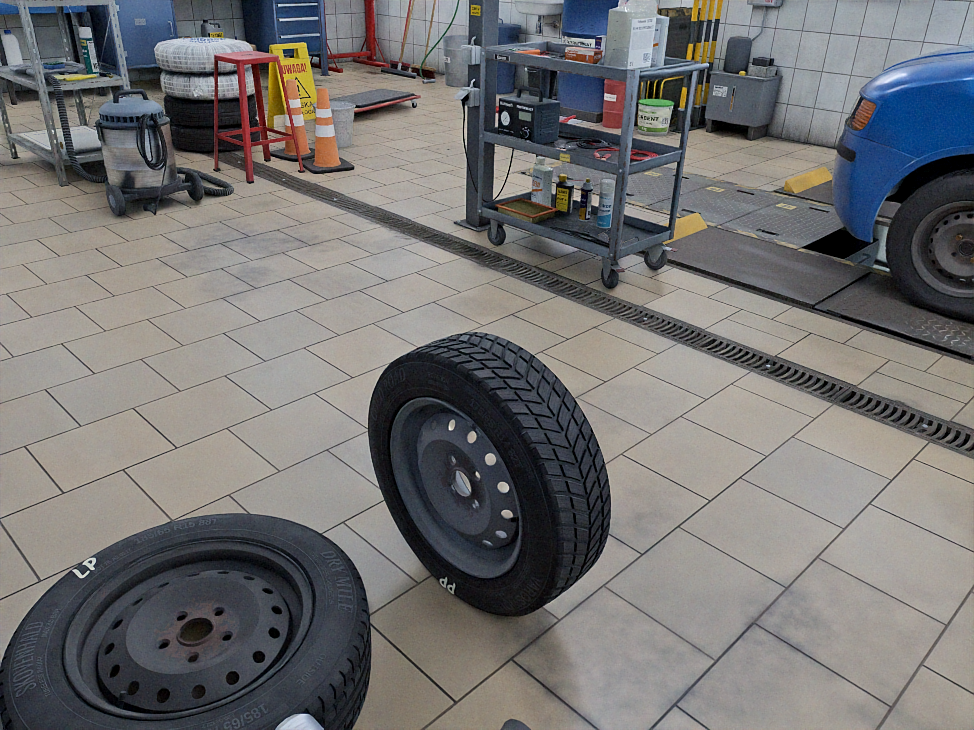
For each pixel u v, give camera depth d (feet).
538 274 11.264
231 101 16.498
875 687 5.084
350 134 17.510
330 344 9.102
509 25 23.334
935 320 10.041
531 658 5.208
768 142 18.971
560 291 10.654
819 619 5.579
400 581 5.794
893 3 16.800
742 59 18.822
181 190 13.490
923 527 6.496
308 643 4.507
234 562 5.274
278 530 5.332
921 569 6.058
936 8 16.284
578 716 4.832
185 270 10.958
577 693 4.977
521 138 11.196
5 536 6.124
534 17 23.546
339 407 7.898
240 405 7.884
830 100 18.288
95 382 8.212
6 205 13.251
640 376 8.618
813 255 12.029
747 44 18.689
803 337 9.580
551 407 4.715
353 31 28.780
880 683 5.113
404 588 5.734
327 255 11.612
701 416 7.920
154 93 22.490
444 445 5.233
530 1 21.834
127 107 12.584
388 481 5.760
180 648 4.619
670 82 19.779
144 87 23.273
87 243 11.785
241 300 10.123
